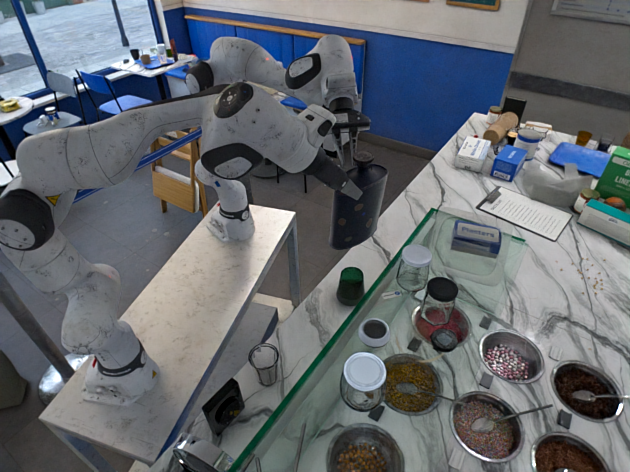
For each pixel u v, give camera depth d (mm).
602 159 1885
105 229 2965
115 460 1714
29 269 791
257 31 3914
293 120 664
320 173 743
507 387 998
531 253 1381
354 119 942
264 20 3892
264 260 1572
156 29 4330
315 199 3236
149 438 1045
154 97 4506
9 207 648
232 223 1617
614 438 892
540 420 931
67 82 3298
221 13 4141
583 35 2549
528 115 3020
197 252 1611
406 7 3086
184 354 1245
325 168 740
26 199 660
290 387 1007
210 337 1294
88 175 659
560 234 1454
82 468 1686
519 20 2710
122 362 1045
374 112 3775
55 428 1105
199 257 1588
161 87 3886
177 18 4373
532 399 972
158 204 3206
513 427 942
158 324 1335
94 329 873
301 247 2789
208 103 701
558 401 966
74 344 858
